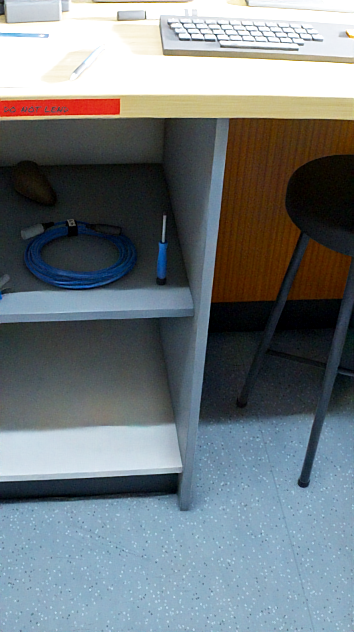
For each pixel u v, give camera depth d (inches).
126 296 55.99
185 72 45.55
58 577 61.30
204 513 66.92
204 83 44.49
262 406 76.89
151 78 44.61
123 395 70.36
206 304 53.60
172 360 68.44
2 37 48.44
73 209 64.09
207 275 52.14
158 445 66.21
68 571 61.78
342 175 61.78
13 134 67.16
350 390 79.21
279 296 67.89
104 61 46.19
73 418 67.92
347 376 80.74
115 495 67.81
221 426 74.62
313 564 63.53
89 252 59.72
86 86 43.34
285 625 59.18
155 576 61.95
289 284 66.88
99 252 59.79
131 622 58.71
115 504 67.09
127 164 70.10
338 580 62.45
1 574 61.11
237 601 60.61
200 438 73.34
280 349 83.29
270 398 77.77
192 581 61.79
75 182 67.30
